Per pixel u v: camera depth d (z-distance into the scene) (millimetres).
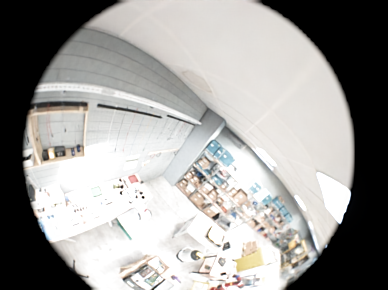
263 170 3773
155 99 1196
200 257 1183
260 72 226
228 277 694
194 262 1415
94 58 239
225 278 673
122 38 254
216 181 2918
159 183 3285
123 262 693
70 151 508
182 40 268
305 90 96
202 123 2720
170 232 2001
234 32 108
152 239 1581
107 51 282
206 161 3079
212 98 1259
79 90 302
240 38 122
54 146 289
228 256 1830
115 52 351
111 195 1287
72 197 628
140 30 186
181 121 2119
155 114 1413
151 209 2295
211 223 2064
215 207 3070
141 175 2419
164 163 3067
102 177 1265
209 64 425
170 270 709
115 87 652
